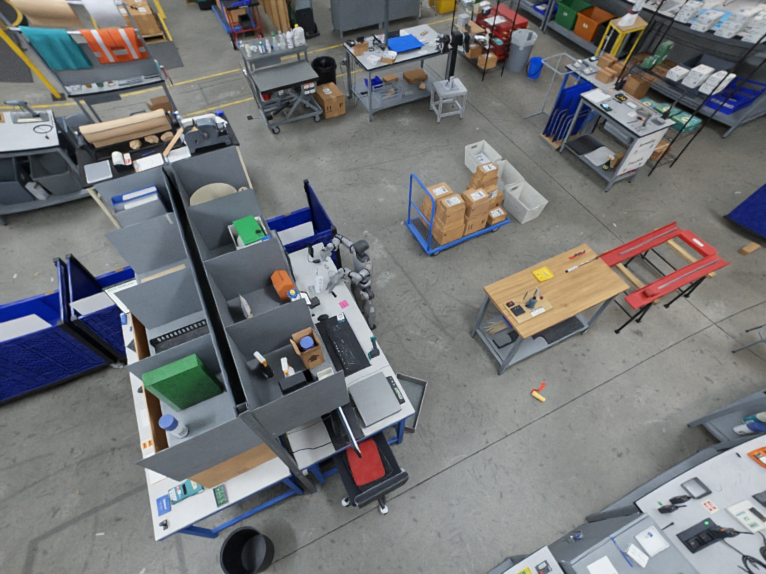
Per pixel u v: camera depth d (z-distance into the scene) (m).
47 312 4.232
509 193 5.287
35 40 4.998
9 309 4.038
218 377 2.290
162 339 2.398
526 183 5.396
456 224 4.755
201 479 2.531
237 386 2.116
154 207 2.679
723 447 3.501
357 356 3.232
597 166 5.692
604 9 7.854
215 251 2.812
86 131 4.658
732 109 6.186
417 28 6.652
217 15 8.476
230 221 2.707
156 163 4.776
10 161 5.412
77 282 3.821
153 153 4.888
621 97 5.354
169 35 8.236
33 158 5.439
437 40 6.006
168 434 2.114
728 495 2.742
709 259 4.292
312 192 4.347
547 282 3.714
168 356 1.986
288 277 2.530
